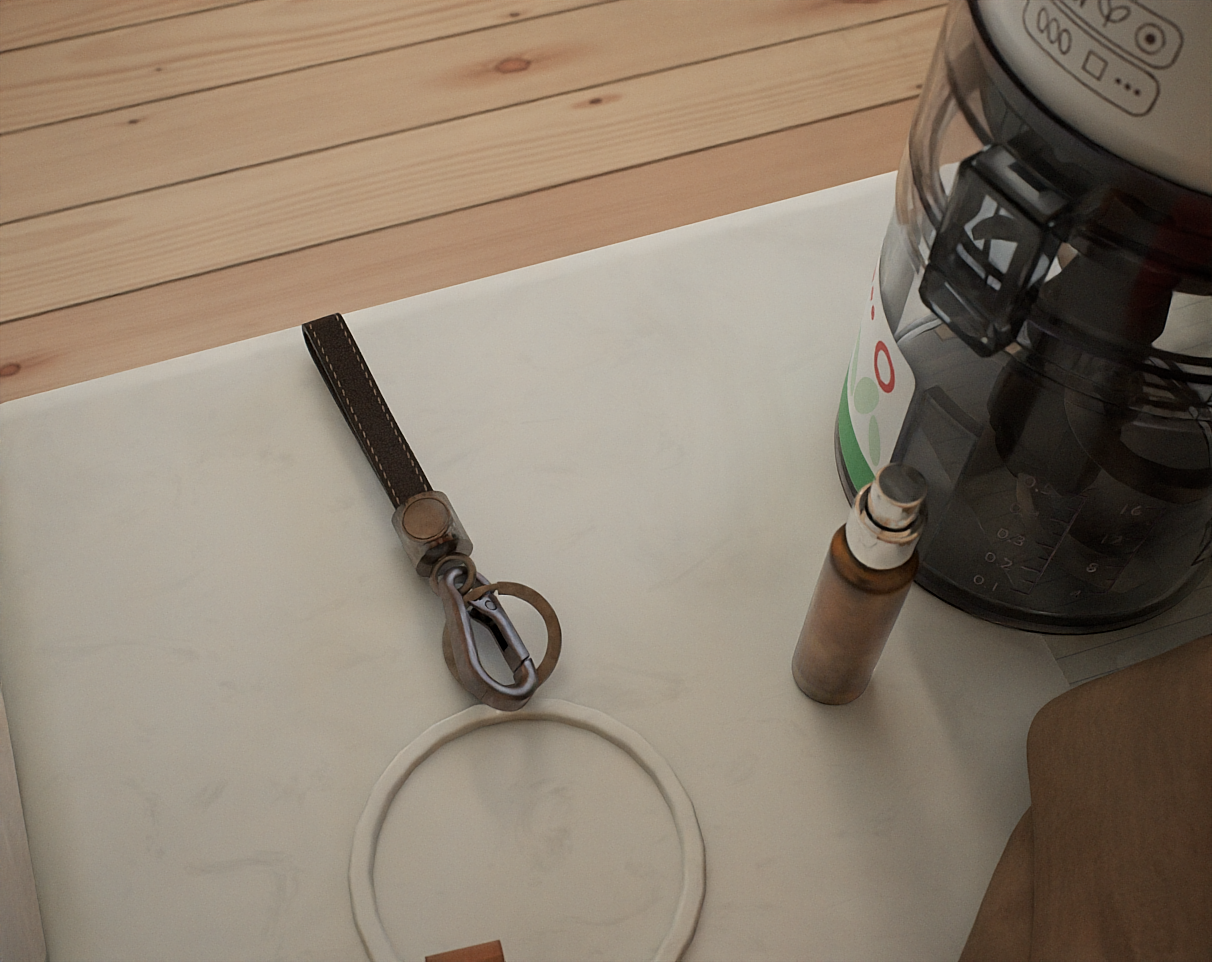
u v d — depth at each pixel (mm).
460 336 423
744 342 425
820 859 340
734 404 413
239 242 1511
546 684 362
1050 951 296
